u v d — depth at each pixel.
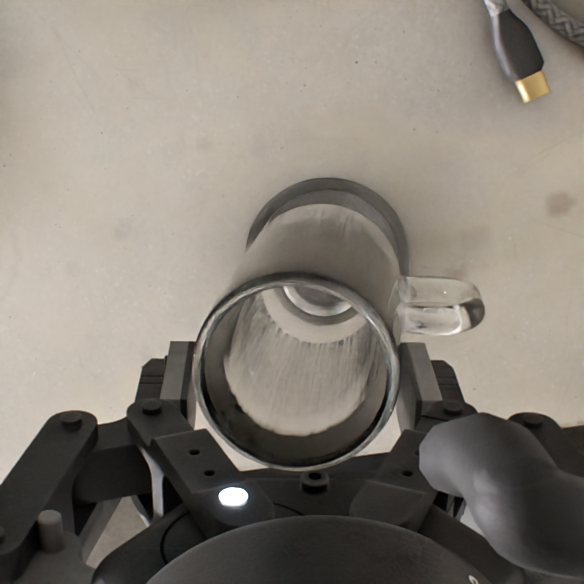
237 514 0.208
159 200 0.410
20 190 0.414
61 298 0.423
